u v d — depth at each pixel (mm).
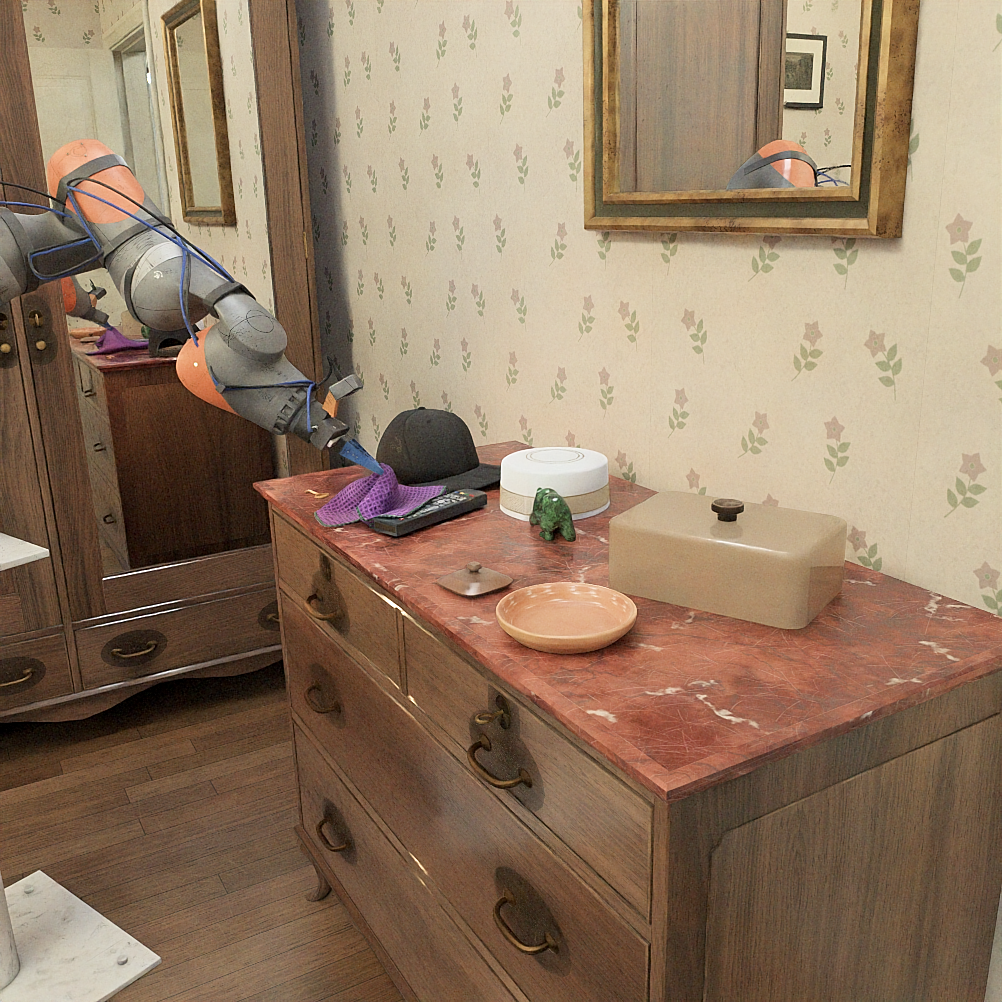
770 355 1432
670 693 992
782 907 983
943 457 1212
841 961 1062
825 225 1253
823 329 1340
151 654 2635
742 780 909
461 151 2099
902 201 1197
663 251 1596
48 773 2505
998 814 1162
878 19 1155
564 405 1921
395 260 2470
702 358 1559
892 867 1068
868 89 1183
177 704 2841
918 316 1209
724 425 1541
